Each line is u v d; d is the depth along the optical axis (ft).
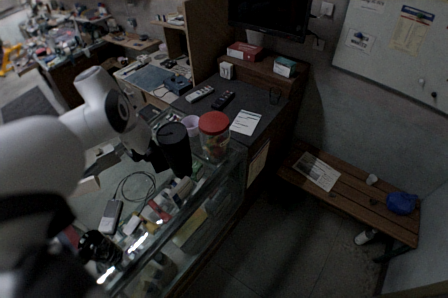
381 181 4.087
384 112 3.408
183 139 1.935
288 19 2.870
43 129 0.570
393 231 3.302
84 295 0.360
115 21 6.966
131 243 2.634
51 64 5.808
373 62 3.001
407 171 3.725
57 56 6.499
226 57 3.898
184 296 3.823
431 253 2.658
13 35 14.814
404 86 2.877
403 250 3.294
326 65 3.617
